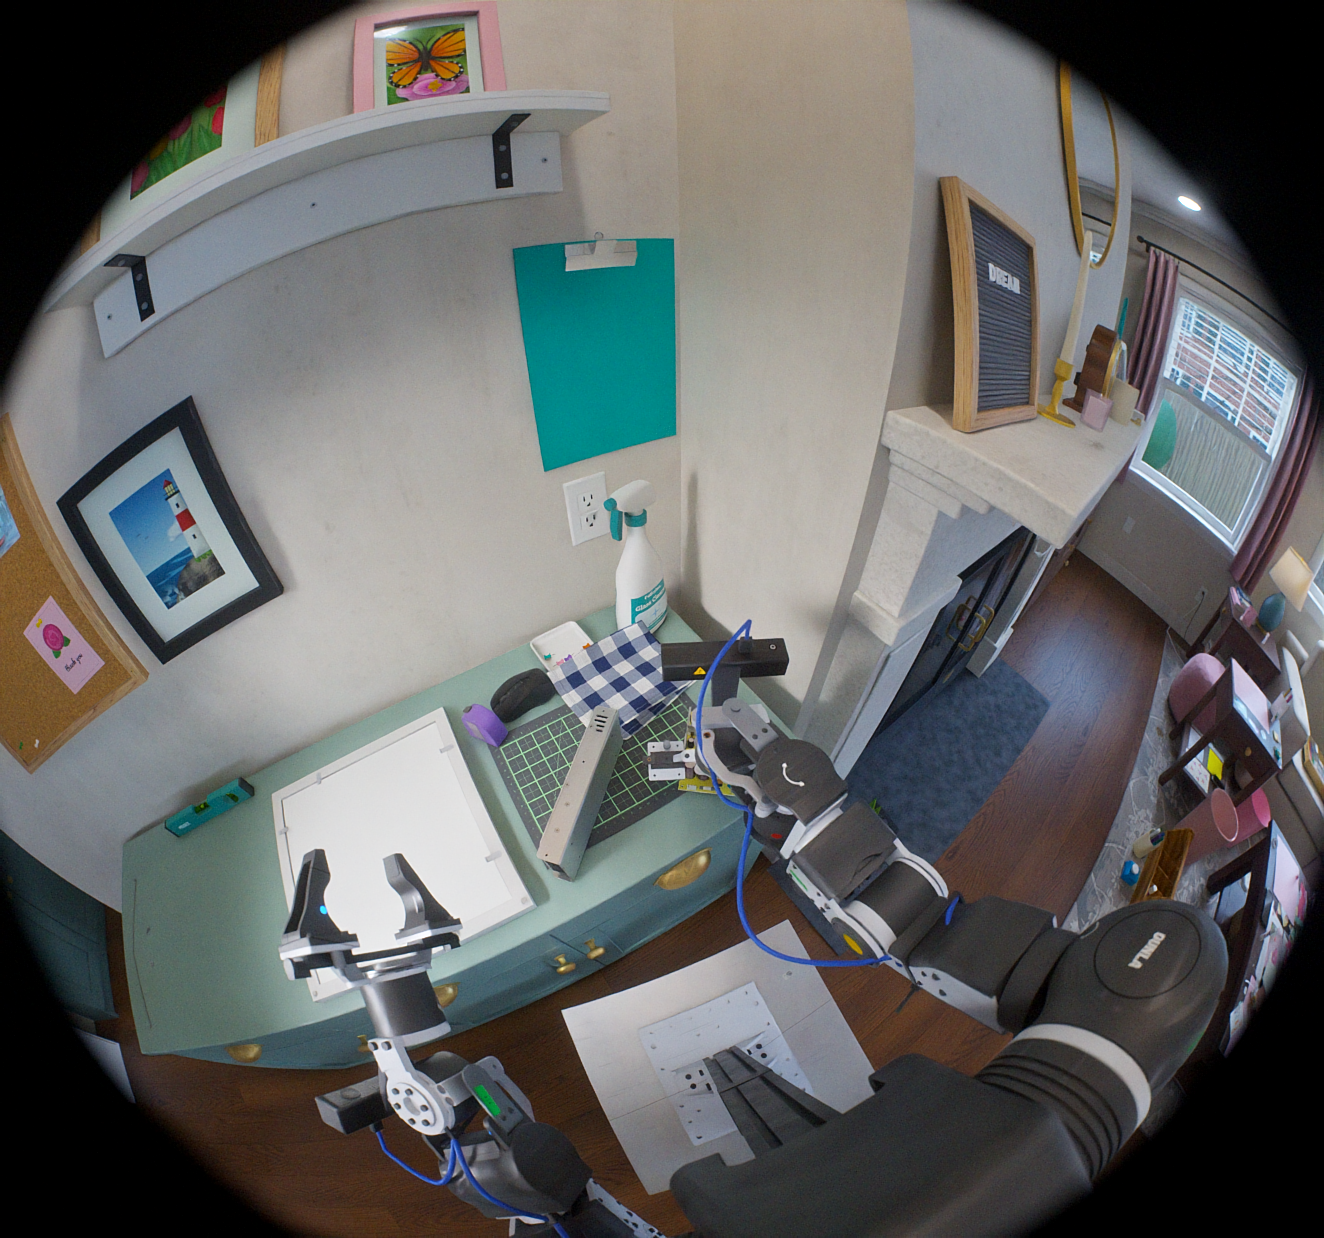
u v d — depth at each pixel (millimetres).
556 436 601
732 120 299
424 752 618
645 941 969
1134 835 1058
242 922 405
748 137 305
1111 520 2094
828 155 260
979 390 364
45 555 193
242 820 522
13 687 177
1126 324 1350
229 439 344
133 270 125
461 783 581
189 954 336
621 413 632
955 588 609
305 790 559
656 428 681
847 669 678
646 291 520
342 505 487
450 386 480
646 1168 408
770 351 479
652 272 504
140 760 425
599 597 850
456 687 725
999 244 283
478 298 425
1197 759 1054
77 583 250
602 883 509
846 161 252
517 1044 875
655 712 680
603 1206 143
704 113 314
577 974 897
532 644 768
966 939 199
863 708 714
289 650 545
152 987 261
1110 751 1347
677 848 539
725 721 400
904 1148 73
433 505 566
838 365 412
